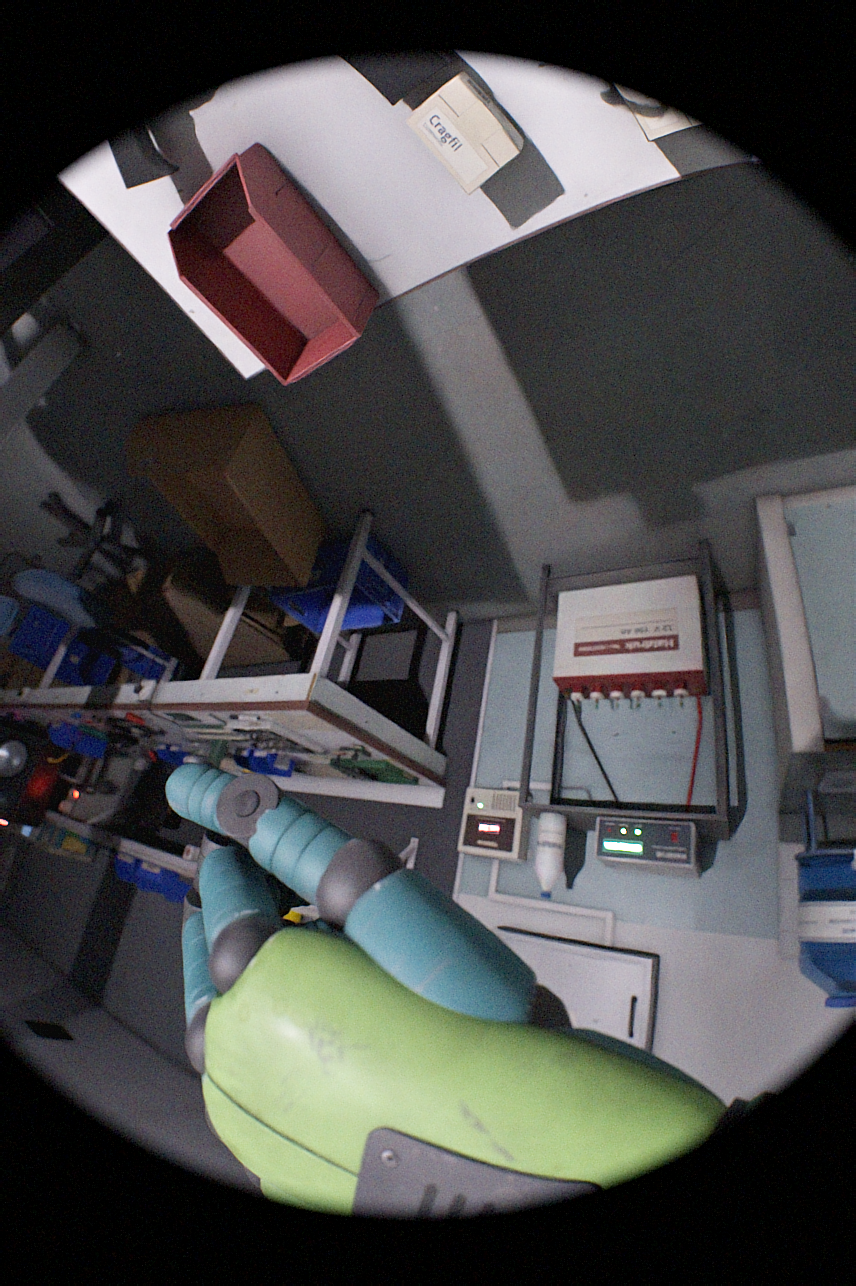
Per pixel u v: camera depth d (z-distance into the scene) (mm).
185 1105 1728
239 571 2053
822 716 1104
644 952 1494
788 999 1228
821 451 1284
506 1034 81
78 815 3106
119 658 3508
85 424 1773
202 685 1883
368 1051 78
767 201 809
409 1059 77
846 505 1296
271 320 481
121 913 2810
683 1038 1318
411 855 2072
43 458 1996
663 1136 64
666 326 1108
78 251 532
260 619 2555
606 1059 77
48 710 2602
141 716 2125
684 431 1348
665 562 1730
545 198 361
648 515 1660
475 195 370
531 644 2281
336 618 1703
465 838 1879
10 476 2153
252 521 2128
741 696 1718
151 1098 1688
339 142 348
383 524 1983
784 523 1394
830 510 1316
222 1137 87
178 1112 1647
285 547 1776
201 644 2956
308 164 366
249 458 1541
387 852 114
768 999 1257
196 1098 1823
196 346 1405
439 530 1948
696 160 307
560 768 1907
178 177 383
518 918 1744
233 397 1557
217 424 1548
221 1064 86
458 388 1386
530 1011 86
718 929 1421
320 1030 81
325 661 1639
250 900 111
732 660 1793
